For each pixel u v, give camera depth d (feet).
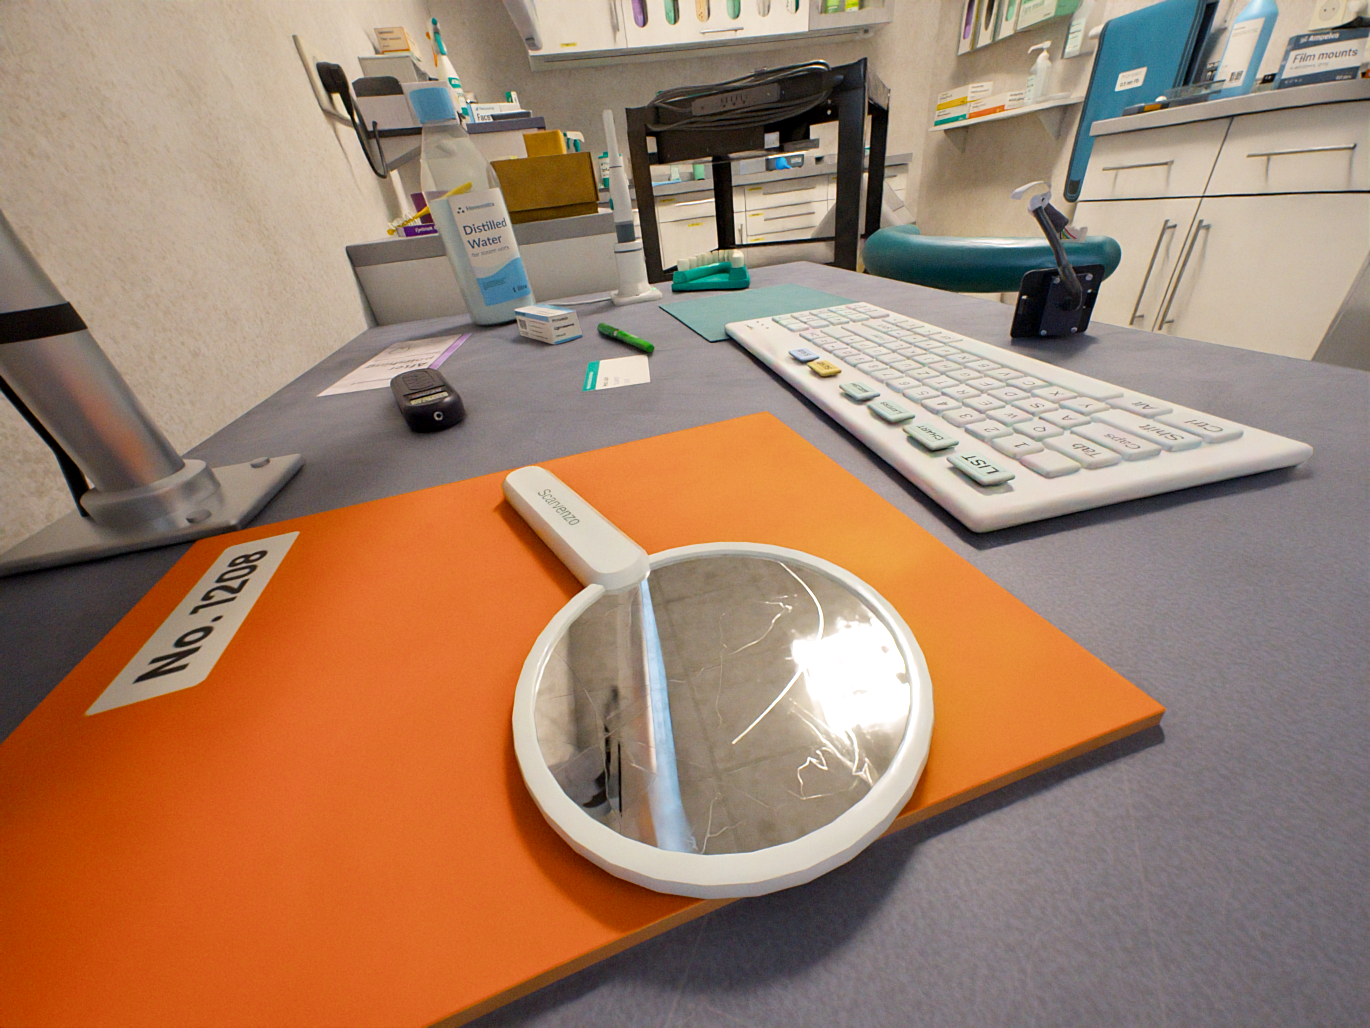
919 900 0.357
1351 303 4.307
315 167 2.468
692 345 1.658
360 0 4.024
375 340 2.325
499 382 1.542
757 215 8.337
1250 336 4.857
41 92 1.171
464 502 0.880
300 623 0.653
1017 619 0.532
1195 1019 0.302
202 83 1.763
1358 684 0.461
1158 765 0.417
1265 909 0.339
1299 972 0.314
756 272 2.801
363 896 0.381
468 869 0.387
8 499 0.925
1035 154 8.006
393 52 4.064
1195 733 0.436
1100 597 0.572
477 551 0.748
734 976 0.334
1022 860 0.371
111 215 1.274
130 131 1.400
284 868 0.404
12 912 0.403
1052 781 0.414
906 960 0.332
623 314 2.211
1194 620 0.533
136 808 0.464
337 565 0.757
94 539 0.888
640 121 4.173
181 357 1.373
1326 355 4.528
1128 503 0.710
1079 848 0.375
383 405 1.473
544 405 1.320
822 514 0.733
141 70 1.498
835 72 3.583
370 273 2.650
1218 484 0.725
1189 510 0.684
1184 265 5.117
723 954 0.344
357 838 0.416
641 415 1.186
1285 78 4.529
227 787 0.469
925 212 10.510
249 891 0.394
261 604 0.696
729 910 0.364
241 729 0.522
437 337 2.218
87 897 0.406
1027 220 8.346
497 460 1.061
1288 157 4.413
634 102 8.805
